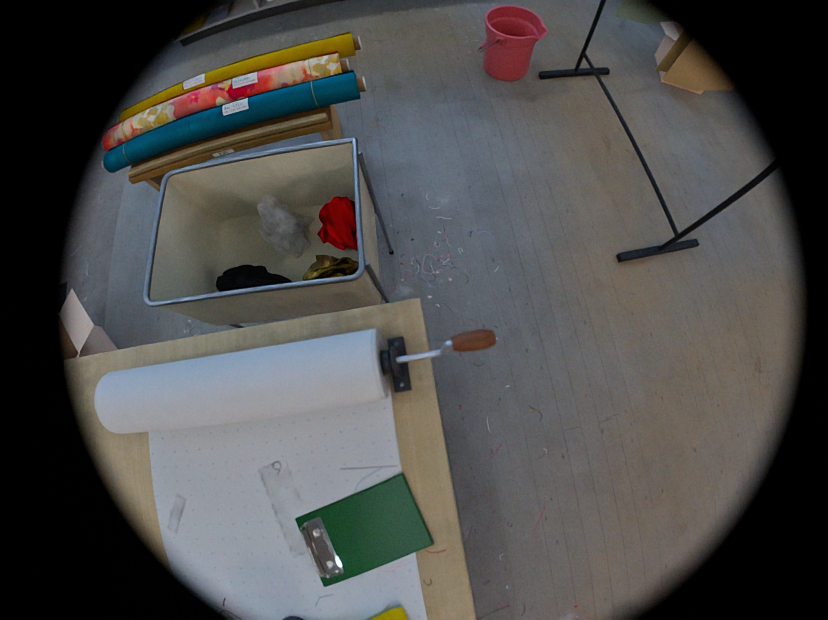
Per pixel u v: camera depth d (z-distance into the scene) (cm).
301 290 83.4
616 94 182.6
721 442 131.6
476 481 130.6
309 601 44.7
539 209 161.9
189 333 147.6
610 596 116.5
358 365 42.6
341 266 98.8
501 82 184.4
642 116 178.2
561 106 179.4
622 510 126.1
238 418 43.9
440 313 148.8
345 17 203.6
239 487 49.3
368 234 96.7
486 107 179.1
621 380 140.1
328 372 42.5
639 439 133.4
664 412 136.1
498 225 159.8
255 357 44.1
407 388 52.9
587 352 143.5
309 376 42.4
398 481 49.2
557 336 145.5
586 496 128.1
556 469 131.2
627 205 162.3
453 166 168.8
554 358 143.0
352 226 107.0
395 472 50.0
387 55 191.6
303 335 55.7
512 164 168.9
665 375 140.2
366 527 47.5
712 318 146.6
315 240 114.4
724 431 132.9
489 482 130.5
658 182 166.1
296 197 111.2
